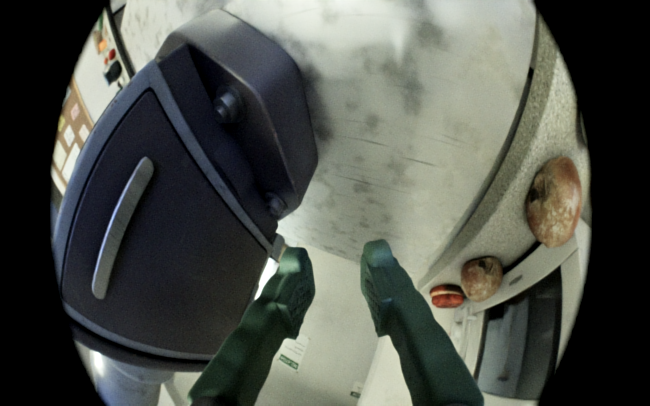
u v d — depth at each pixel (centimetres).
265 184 15.3
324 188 20.4
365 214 20.9
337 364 156.3
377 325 6.9
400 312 5.8
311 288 10.1
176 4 6.1
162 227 6.8
